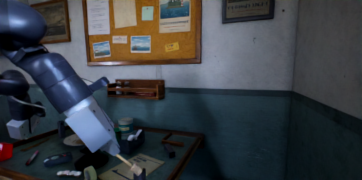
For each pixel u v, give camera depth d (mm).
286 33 842
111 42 1174
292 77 858
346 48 416
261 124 935
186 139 961
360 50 365
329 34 502
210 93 1002
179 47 1019
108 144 376
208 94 1011
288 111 884
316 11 601
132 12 1090
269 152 941
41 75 319
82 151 685
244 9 881
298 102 755
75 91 341
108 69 1227
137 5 1073
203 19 964
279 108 896
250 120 952
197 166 1096
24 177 591
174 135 1022
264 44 880
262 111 925
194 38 982
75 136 993
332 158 459
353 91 383
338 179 428
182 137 990
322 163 514
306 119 654
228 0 900
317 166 546
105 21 1167
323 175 505
